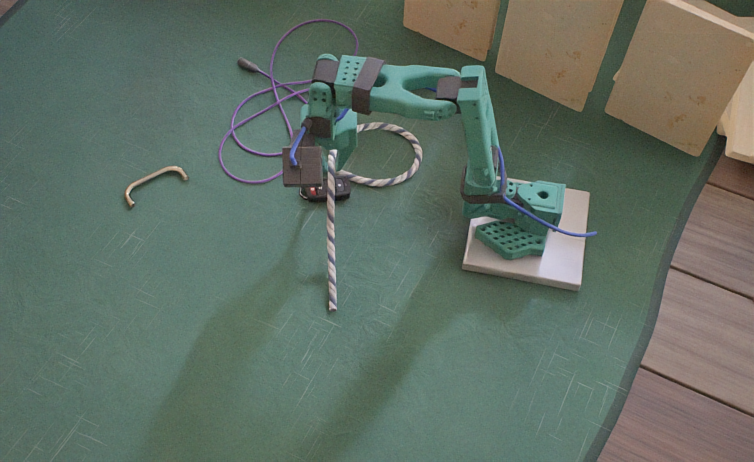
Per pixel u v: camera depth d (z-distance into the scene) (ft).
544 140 4.001
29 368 3.325
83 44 4.227
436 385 3.329
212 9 4.389
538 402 3.305
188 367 3.341
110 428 3.207
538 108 4.105
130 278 3.544
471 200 3.433
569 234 3.431
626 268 3.638
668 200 3.833
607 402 3.315
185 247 3.631
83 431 3.199
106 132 3.945
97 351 3.368
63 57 4.177
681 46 3.601
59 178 3.800
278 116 4.032
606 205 3.811
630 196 3.840
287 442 3.193
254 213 3.734
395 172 3.877
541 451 3.203
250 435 3.203
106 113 4.005
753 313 3.550
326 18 4.385
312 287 3.545
